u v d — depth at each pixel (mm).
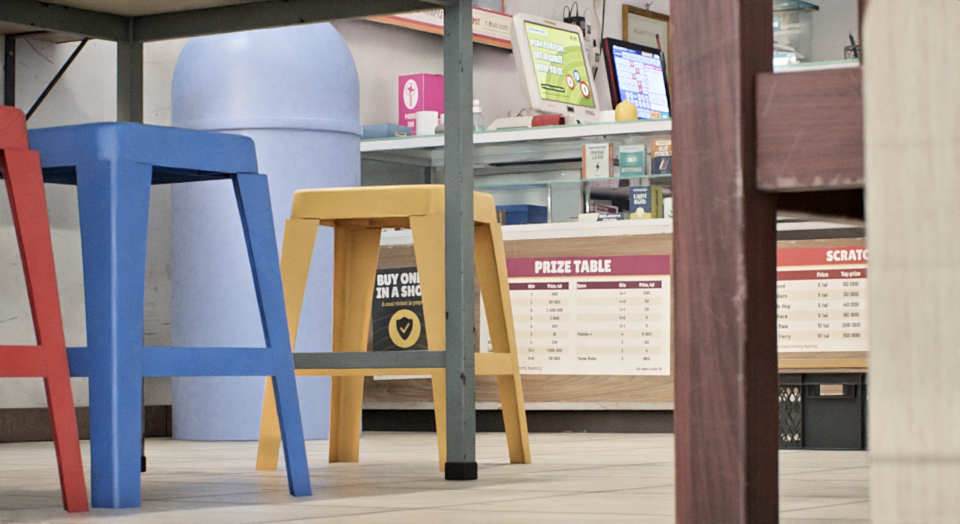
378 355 3475
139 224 2777
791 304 5766
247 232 3009
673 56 1729
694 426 1715
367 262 4078
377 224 4000
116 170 2758
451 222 3402
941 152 1014
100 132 2776
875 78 1030
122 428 2715
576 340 6086
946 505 1010
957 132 1010
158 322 5973
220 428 5523
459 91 3399
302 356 3548
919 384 1017
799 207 1820
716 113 1709
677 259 1724
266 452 3784
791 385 4590
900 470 1021
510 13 7426
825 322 5717
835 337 5702
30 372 2582
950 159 1011
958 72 1010
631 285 6003
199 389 5555
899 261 1023
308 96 5557
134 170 2780
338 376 4095
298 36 5580
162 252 5992
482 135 6248
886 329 1026
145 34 3722
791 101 1698
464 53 3405
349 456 4115
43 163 2823
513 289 6189
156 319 5967
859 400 4487
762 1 1732
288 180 5531
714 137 1710
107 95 5824
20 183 2602
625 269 6013
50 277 2629
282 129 5530
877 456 1027
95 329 2742
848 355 5684
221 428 5521
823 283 5722
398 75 6723
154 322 5960
